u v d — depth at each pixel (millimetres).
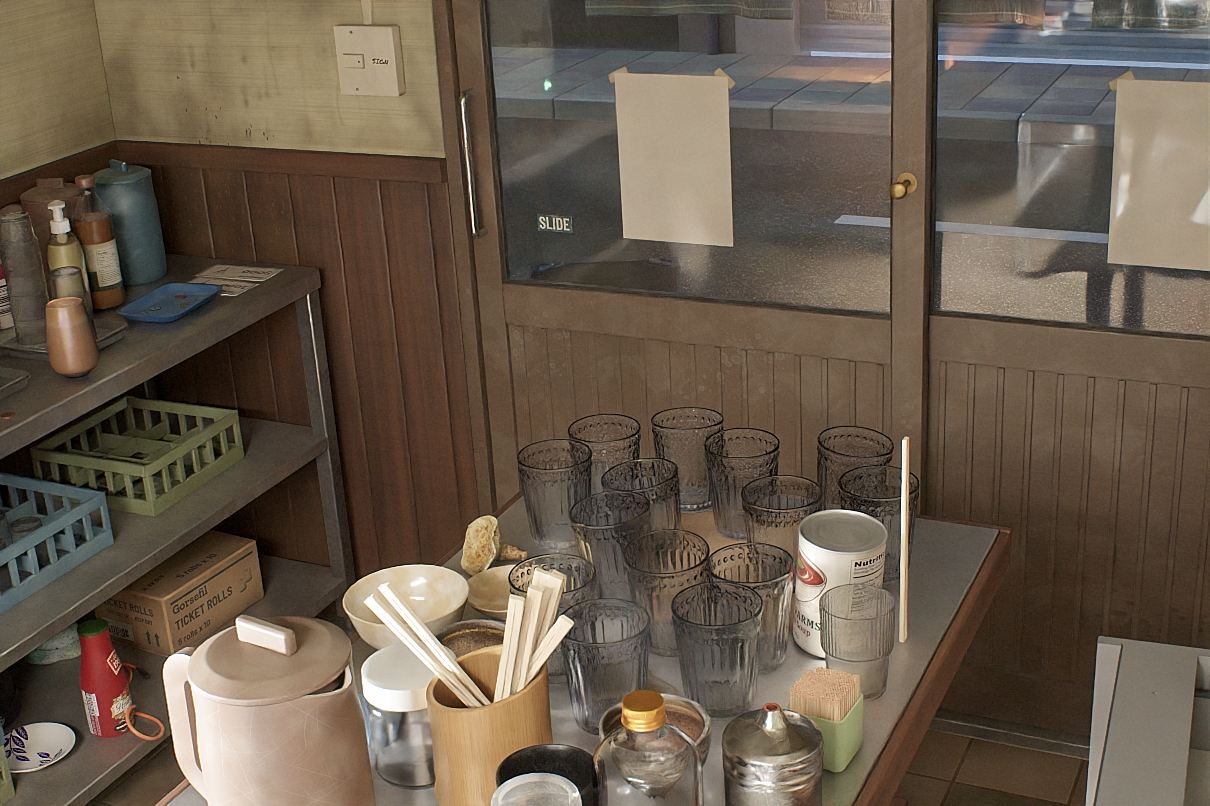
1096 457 2757
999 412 2800
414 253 3116
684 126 2822
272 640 1154
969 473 2866
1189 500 2714
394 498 3361
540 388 3142
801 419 2923
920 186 2660
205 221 3310
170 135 3268
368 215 3130
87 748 2852
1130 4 2593
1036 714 2973
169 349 2801
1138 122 2536
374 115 3042
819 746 1246
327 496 3327
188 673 1155
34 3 3090
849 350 2821
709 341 2933
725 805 1283
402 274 3146
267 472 3122
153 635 3125
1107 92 7926
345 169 3091
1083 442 2757
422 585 1602
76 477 3019
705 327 2926
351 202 3136
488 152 2988
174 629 3111
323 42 3032
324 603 3330
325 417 3258
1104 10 2598
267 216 3236
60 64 3170
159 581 3142
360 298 3210
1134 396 2690
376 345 3236
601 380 3075
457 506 3297
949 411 2843
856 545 1478
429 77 2961
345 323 3250
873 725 1409
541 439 3184
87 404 2634
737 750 1243
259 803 1147
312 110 3098
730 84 2759
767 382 2926
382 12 2954
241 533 3589
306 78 3077
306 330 3193
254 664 1145
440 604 1594
